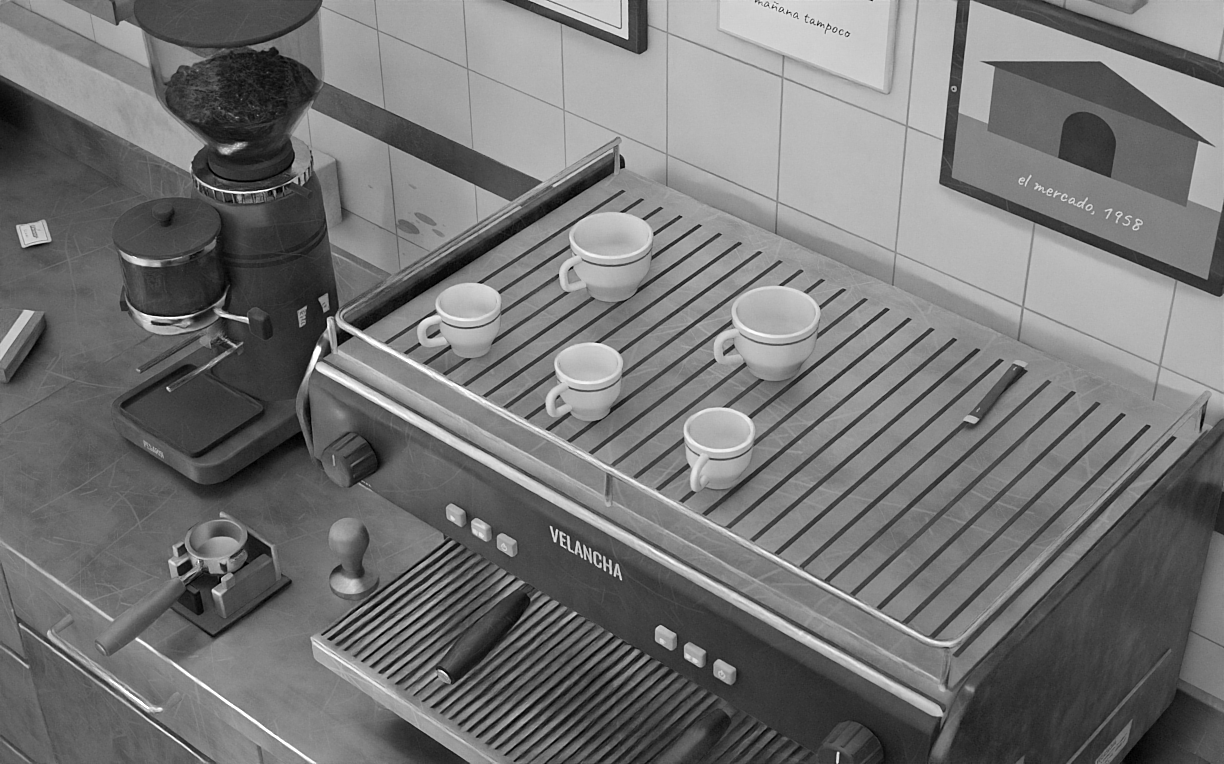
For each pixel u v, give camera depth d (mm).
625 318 2002
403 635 2131
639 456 1836
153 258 2328
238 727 2226
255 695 2222
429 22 2401
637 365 1941
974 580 1704
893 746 1636
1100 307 1947
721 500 1787
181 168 2926
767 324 1948
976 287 2038
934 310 2006
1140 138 1802
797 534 1751
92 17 2893
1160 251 1847
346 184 2678
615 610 1802
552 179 2120
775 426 1867
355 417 1938
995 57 1863
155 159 2946
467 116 2441
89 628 2451
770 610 1687
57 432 2583
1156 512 1771
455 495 1886
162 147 2834
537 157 2392
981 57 1874
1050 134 1865
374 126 2569
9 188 3037
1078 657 1767
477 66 2383
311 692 2225
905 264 2087
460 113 2447
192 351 2715
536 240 2110
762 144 2138
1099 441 1845
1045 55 1825
